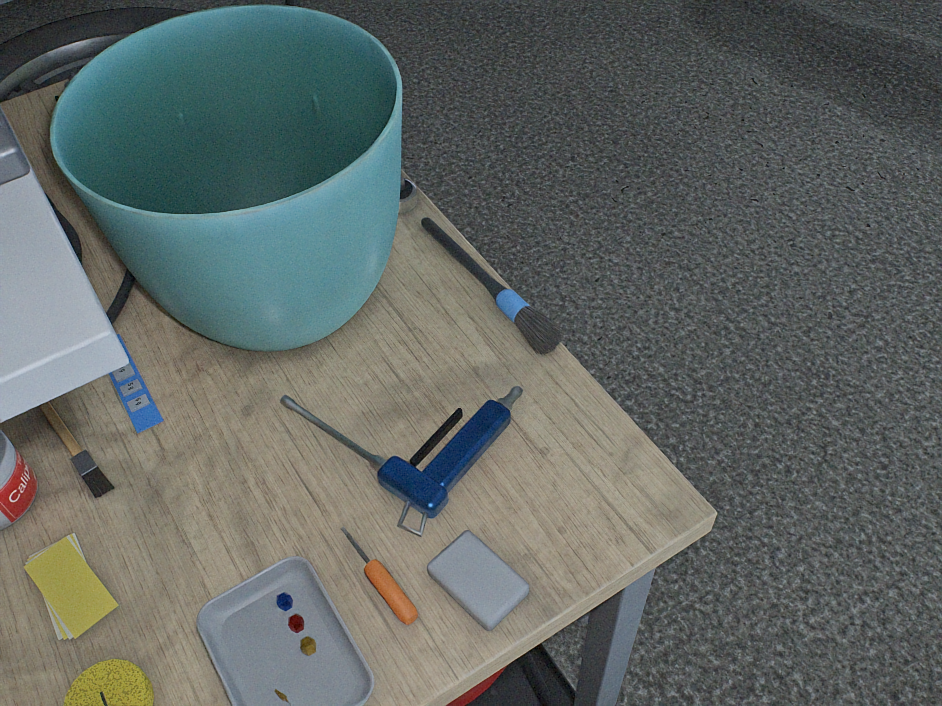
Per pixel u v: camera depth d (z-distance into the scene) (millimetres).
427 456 817
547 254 2229
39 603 741
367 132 906
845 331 2045
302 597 732
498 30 2857
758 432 1884
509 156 2469
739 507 1776
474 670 695
